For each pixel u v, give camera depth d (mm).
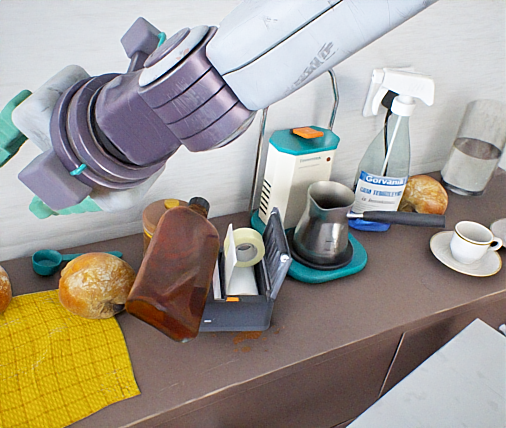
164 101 246
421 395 696
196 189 885
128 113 281
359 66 896
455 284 863
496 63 1051
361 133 990
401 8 204
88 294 690
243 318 716
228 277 705
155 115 280
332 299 802
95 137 301
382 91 815
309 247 827
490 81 1074
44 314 716
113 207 348
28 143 710
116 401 626
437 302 824
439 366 737
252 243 726
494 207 1062
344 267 839
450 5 912
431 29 923
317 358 720
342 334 749
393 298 819
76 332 698
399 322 781
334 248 823
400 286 843
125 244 847
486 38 998
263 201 893
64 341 682
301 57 220
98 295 693
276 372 692
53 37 651
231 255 702
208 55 236
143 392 640
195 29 250
